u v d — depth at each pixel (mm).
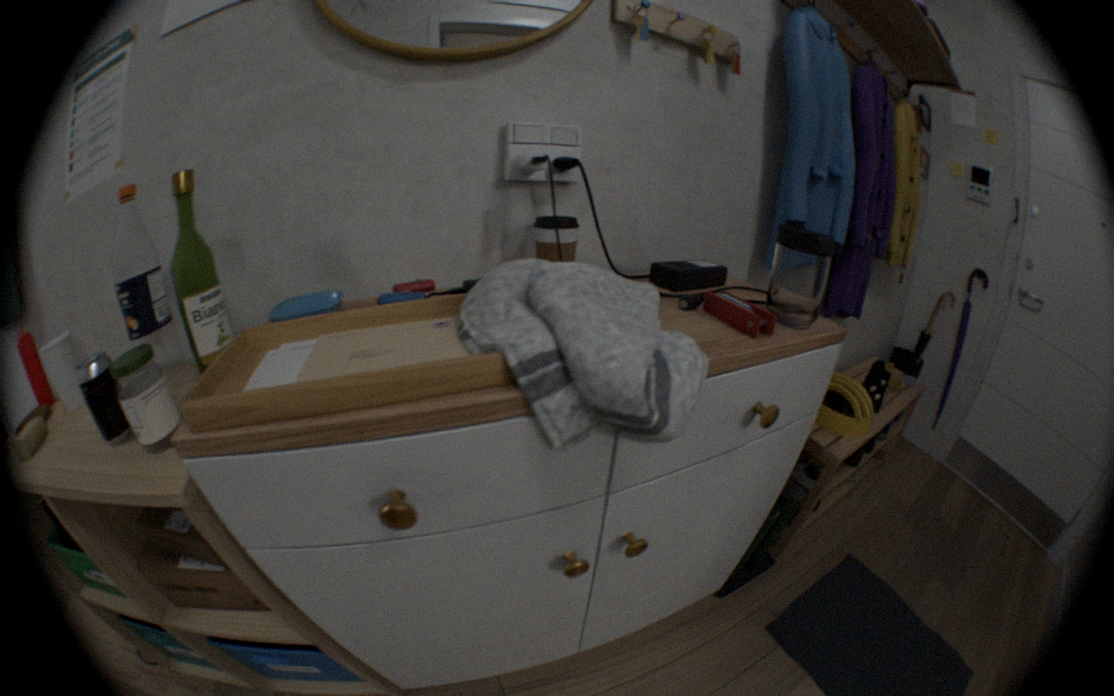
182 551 275
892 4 381
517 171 502
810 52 481
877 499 1080
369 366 286
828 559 887
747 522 603
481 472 302
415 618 374
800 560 911
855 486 1174
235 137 321
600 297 426
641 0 427
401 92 405
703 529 526
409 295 419
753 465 493
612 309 330
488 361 277
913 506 989
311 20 287
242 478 215
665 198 635
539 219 493
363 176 440
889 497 1073
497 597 405
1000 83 429
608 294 443
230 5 197
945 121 847
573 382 294
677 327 422
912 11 353
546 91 480
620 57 486
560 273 339
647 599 596
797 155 591
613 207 607
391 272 518
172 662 271
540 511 353
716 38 498
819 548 938
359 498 267
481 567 363
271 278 439
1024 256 644
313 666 427
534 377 282
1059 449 454
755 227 744
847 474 947
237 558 247
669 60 512
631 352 281
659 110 553
